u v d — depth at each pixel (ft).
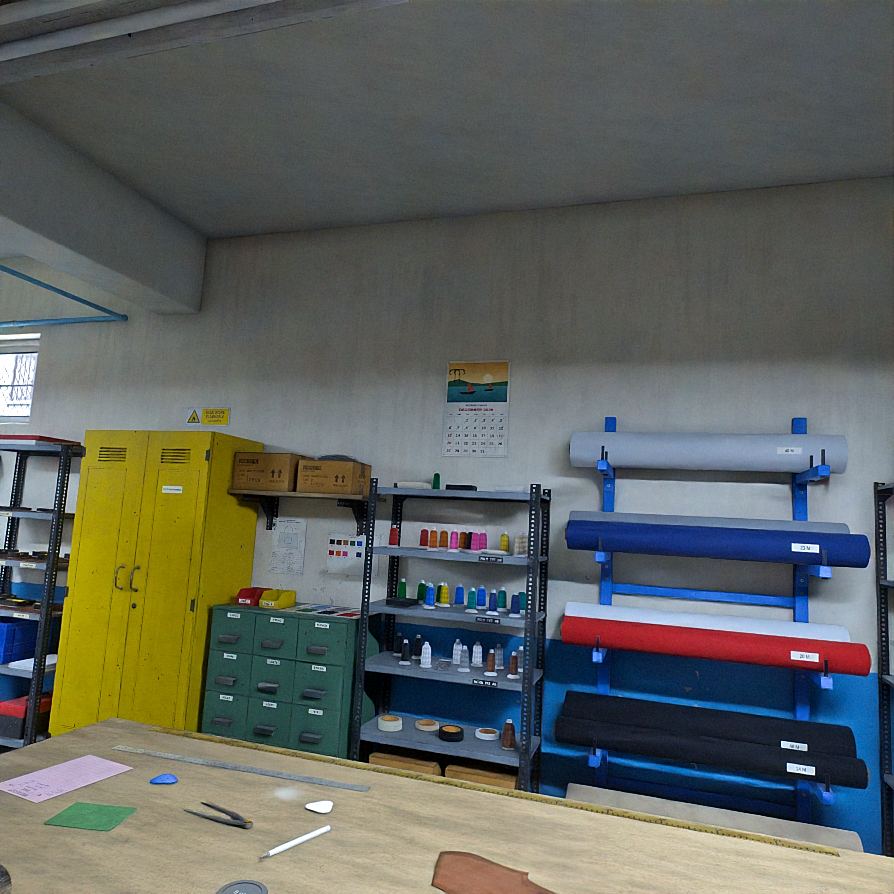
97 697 10.686
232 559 11.278
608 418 10.167
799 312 9.704
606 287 10.621
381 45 7.549
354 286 12.029
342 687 9.679
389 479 11.317
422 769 9.415
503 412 10.849
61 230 9.956
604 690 9.663
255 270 12.738
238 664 10.215
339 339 11.977
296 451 11.937
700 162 9.528
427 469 11.132
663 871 3.527
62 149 9.949
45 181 9.683
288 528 11.764
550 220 11.060
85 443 11.461
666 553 8.629
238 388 12.496
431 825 3.912
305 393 12.041
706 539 8.413
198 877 3.215
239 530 11.453
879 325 9.364
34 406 13.992
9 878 2.515
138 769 4.499
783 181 9.903
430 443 11.178
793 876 3.553
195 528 10.549
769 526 8.800
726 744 8.135
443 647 10.644
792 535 8.175
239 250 12.916
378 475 11.388
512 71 7.855
